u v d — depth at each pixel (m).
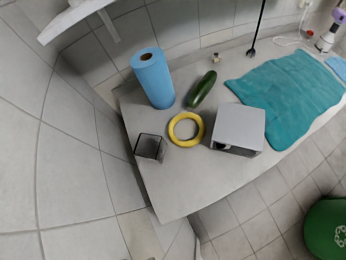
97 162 0.341
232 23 0.510
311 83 0.453
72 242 0.152
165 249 0.422
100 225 0.231
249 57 0.582
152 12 0.372
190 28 0.476
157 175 0.441
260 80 0.509
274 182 1.068
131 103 0.591
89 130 0.372
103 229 0.231
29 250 0.090
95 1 0.157
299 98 0.441
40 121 0.201
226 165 0.412
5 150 0.117
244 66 0.562
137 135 0.517
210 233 1.015
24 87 0.179
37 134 0.184
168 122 0.514
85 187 0.251
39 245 0.105
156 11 0.373
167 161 0.454
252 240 0.912
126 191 0.414
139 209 0.429
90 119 0.404
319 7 0.507
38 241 0.107
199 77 0.579
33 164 0.156
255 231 0.939
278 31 0.611
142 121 0.539
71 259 0.132
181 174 0.428
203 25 0.481
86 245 0.172
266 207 1.000
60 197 0.179
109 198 0.311
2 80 0.133
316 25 0.660
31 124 0.177
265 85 0.494
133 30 0.402
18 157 0.134
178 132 0.490
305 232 0.786
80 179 0.248
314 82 0.453
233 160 0.413
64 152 0.237
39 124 0.196
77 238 0.165
